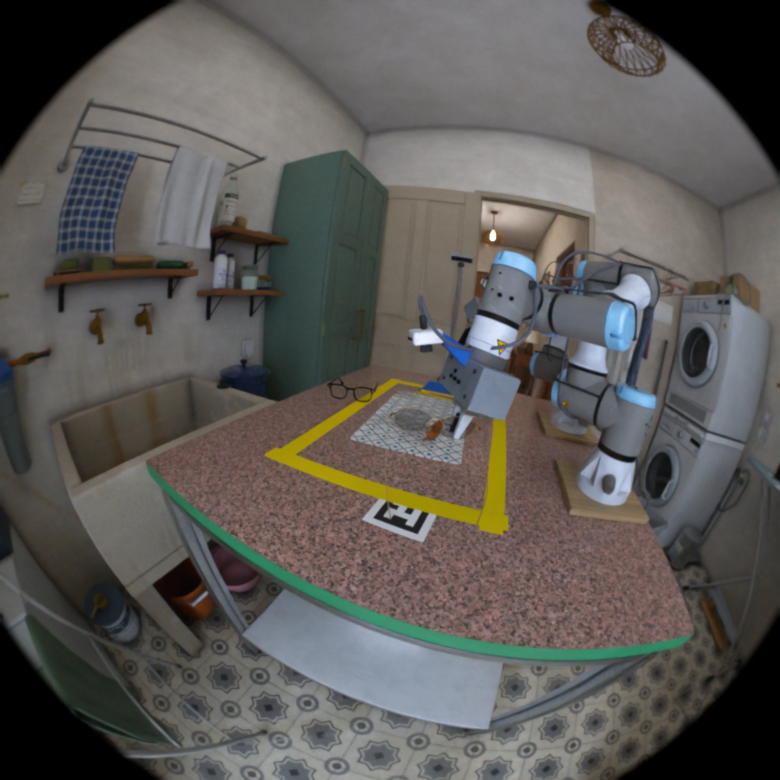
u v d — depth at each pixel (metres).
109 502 0.340
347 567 0.278
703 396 0.932
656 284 0.294
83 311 0.496
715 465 0.844
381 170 1.768
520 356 3.528
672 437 1.237
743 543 0.457
